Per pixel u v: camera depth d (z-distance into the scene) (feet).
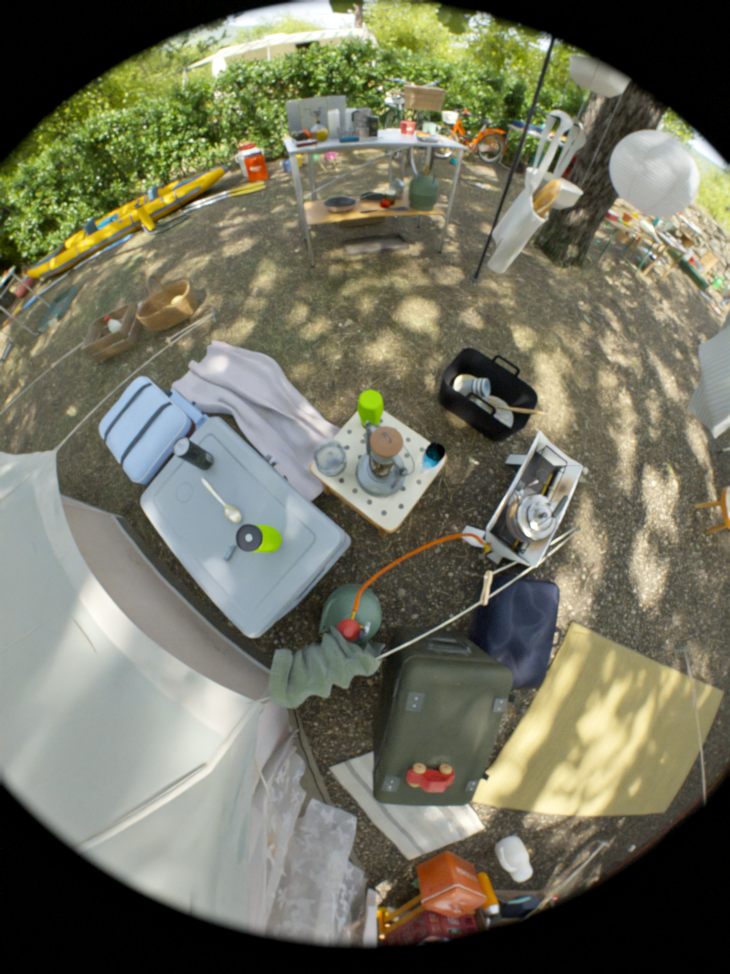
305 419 3.884
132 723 1.076
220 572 2.029
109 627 1.449
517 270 5.187
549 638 2.489
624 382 4.256
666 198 1.261
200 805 0.831
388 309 4.643
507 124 6.882
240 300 4.846
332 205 4.392
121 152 5.048
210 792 0.924
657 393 4.228
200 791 0.919
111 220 6.319
